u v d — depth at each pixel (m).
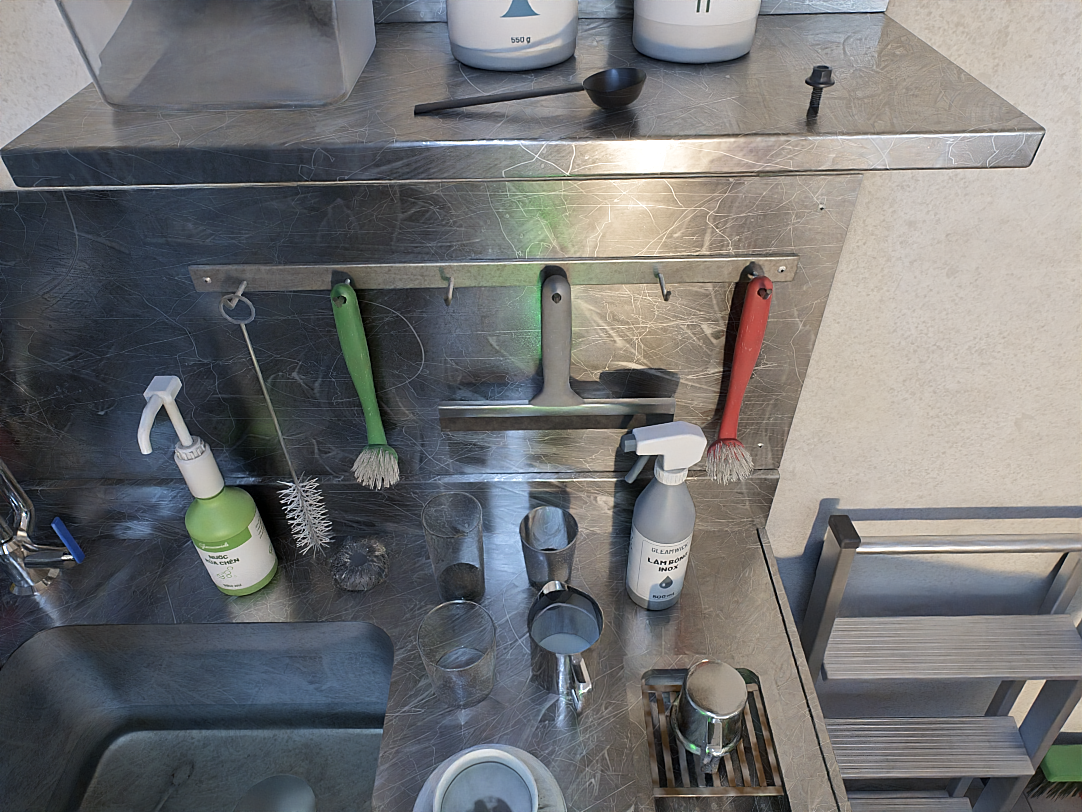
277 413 0.828
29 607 0.880
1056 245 0.695
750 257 0.692
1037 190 0.658
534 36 0.451
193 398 0.813
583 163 0.391
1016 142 0.385
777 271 0.701
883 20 0.539
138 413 0.827
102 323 0.746
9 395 0.809
